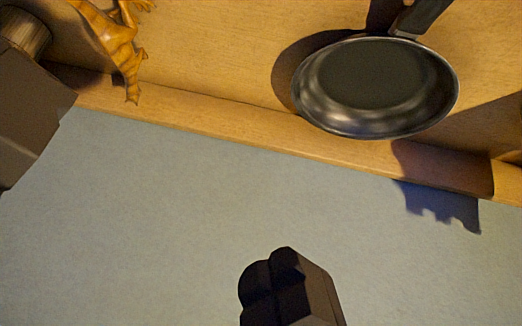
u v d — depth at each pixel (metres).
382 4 0.356
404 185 0.550
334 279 0.482
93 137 0.559
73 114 0.576
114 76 0.585
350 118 0.521
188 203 0.519
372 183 0.549
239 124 0.556
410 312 0.468
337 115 0.520
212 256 0.487
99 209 0.508
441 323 0.464
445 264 0.499
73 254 0.478
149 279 0.470
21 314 0.443
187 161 0.549
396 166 0.538
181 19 0.439
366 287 0.479
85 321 0.443
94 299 0.455
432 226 0.523
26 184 0.519
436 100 0.435
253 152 0.562
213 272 0.478
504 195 0.525
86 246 0.484
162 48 0.498
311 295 0.067
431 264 0.498
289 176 0.547
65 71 0.585
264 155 0.561
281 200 0.529
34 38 0.492
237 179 0.540
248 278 0.078
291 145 0.544
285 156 0.562
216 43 0.464
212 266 0.481
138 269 0.474
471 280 0.491
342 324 0.070
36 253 0.476
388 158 0.543
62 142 0.553
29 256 0.474
